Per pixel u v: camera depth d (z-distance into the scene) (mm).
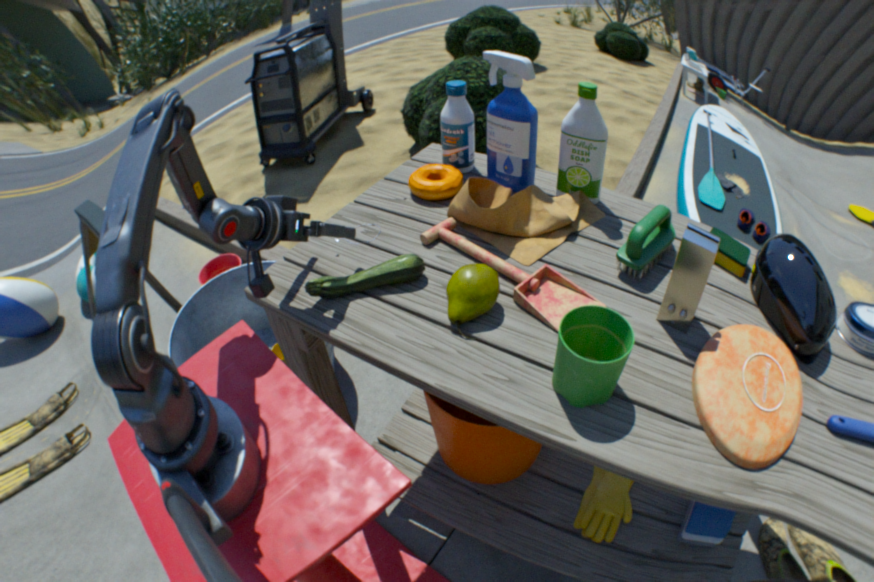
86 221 1238
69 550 972
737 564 915
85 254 1434
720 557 779
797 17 3758
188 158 421
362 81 3951
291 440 470
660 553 861
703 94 4298
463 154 902
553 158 2667
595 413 535
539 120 3099
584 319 547
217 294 1569
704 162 2425
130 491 381
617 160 2674
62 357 1602
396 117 3187
